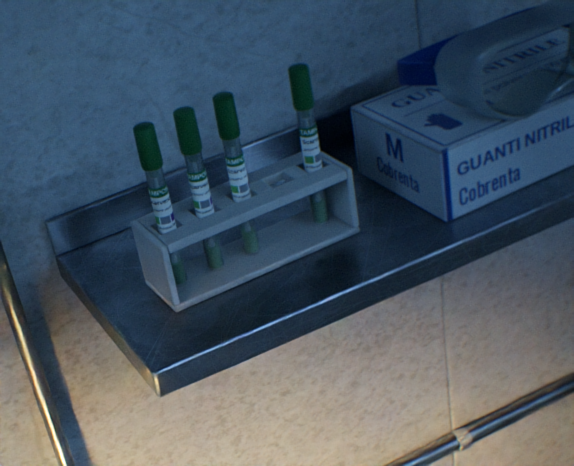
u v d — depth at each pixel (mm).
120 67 932
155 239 850
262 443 1196
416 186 916
